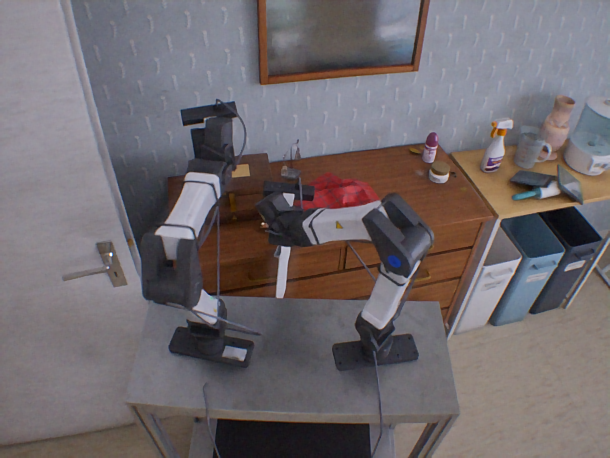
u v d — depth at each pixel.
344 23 1.409
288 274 1.494
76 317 1.322
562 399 1.938
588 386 1.977
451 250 1.633
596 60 1.729
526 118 1.863
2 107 0.856
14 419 1.611
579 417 1.871
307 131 1.669
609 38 1.665
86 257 1.181
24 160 0.949
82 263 1.191
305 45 1.432
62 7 0.793
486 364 2.079
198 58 1.391
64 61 0.837
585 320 2.242
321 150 1.741
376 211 0.836
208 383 1.068
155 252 0.776
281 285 1.404
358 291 1.646
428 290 1.751
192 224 0.820
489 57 1.621
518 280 1.974
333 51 1.467
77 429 1.767
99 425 1.784
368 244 1.486
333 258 1.492
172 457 1.288
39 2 0.749
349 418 1.039
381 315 0.987
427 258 1.611
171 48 1.348
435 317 1.206
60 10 0.774
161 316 1.198
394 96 1.650
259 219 1.491
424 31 1.472
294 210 1.059
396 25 1.450
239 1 1.301
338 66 1.508
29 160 0.953
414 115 1.728
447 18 1.481
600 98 1.694
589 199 1.686
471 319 2.120
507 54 1.627
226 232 1.452
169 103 1.469
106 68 1.337
